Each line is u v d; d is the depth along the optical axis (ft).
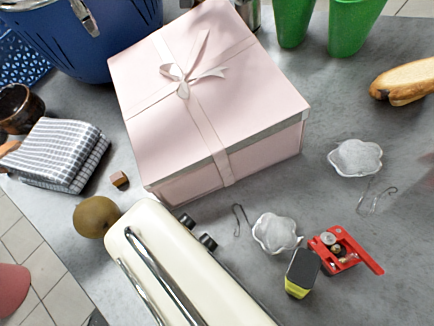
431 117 1.330
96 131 1.802
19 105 2.297
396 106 1.401
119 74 1.665
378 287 1.110
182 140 1.282
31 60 2.482
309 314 1.135
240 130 1.196
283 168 1.438
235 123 1.222
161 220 0.969
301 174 1.393
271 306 1.184
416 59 1.477
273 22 1.934
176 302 0.712
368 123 1.405
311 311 1.137
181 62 1.527
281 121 1.154
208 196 1.509
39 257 5.436
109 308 1.416
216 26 1.552
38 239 5.647
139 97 1.519
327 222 1.258
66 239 1.703
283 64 1.748
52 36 1.753
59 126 1.867
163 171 1.237
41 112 2.121
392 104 1.370
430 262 1.103
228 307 0.770
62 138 1.794
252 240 1.324
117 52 1.903
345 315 1.102
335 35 1.513
